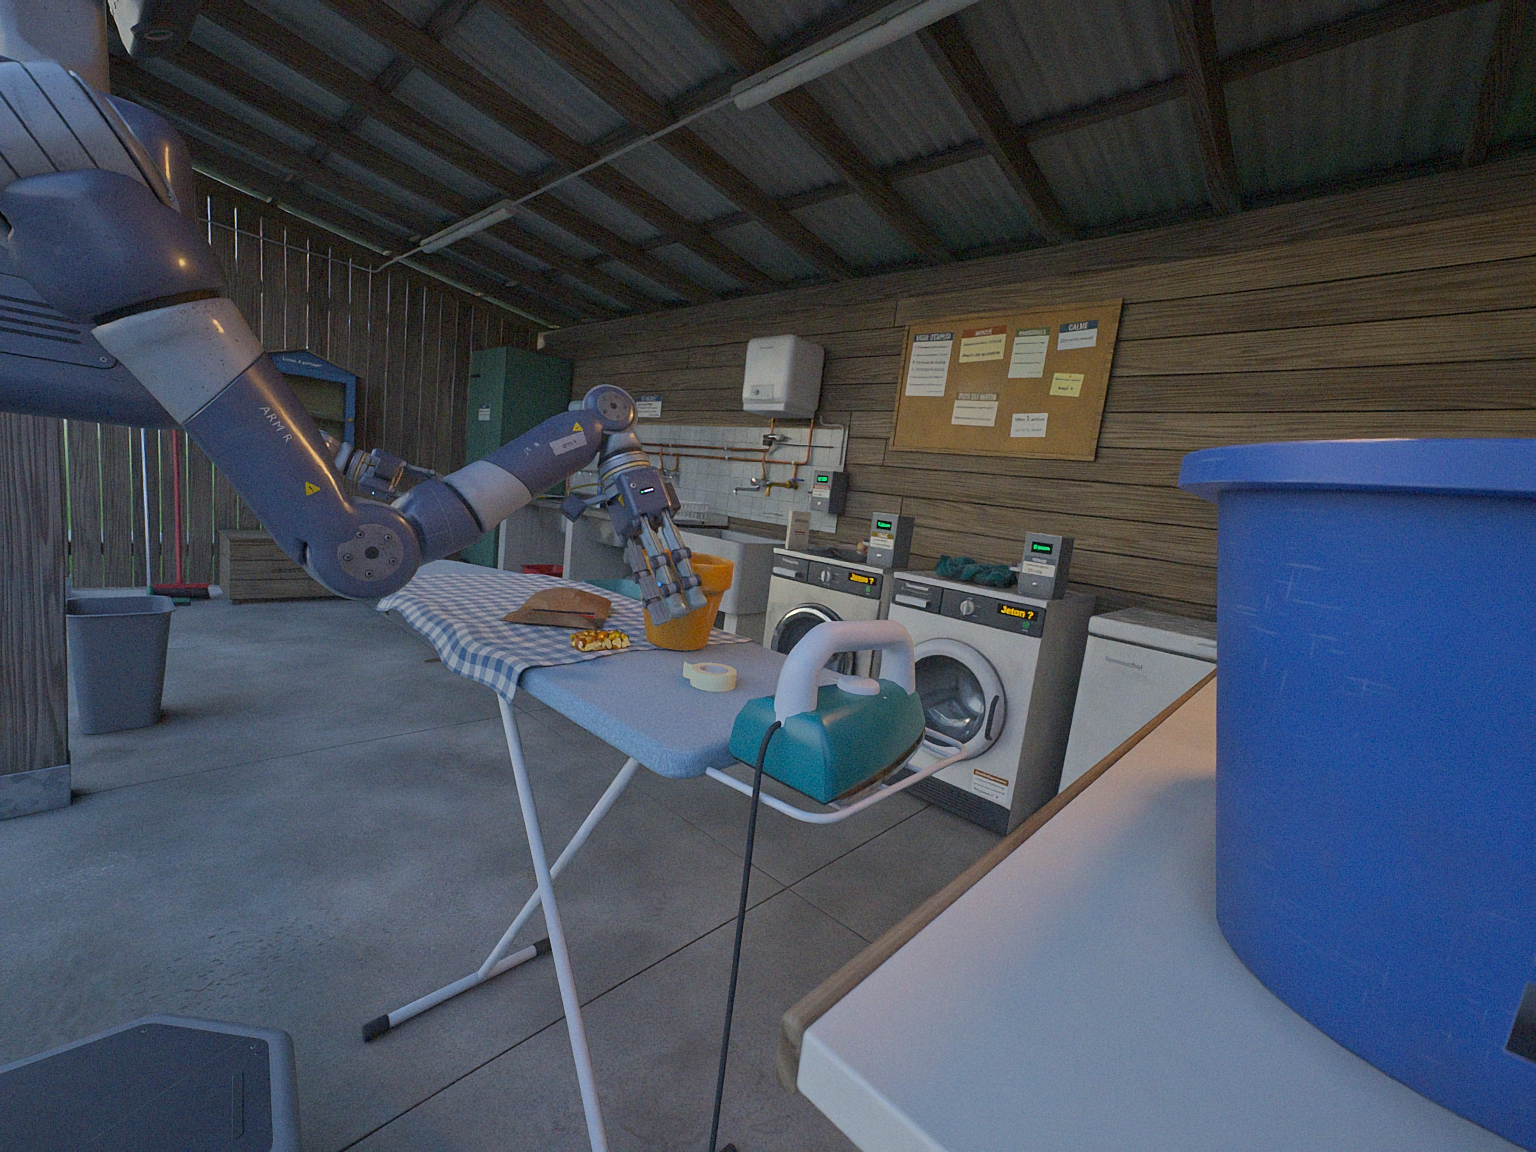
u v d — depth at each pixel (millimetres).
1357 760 274
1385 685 262
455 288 5293
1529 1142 257
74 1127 797
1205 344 2317
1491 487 221
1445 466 229
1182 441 2370
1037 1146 232
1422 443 233
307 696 2791
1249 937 335
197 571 4285
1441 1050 270
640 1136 1096
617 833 2008
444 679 3200
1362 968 285
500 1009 1314
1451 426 1918
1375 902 277
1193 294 2339
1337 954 292
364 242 4828
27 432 1673
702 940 1578
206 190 4013
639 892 1733
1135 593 2492
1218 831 364
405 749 2402
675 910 1677
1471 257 1891
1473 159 1897
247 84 2939
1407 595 253
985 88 2058
